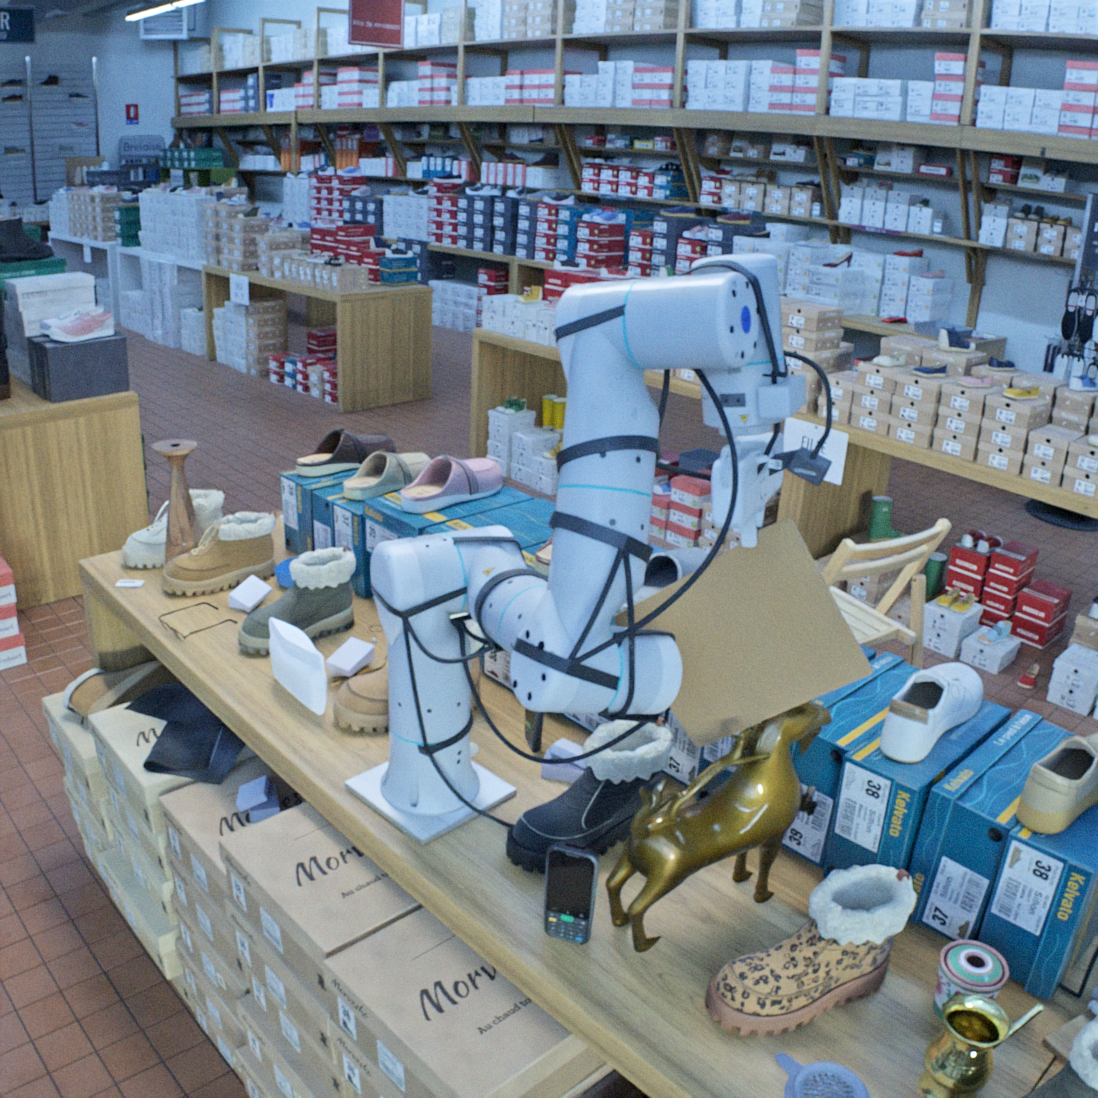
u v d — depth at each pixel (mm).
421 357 7001
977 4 5513
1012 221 6022
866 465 4412
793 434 4050
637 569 1075
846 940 1146
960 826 1264
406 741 1494
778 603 1226
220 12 13190
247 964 1650
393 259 6731
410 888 1443
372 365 6741
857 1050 1137
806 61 6547
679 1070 1109
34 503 3711
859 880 1212
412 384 7025
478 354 5428
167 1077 1912
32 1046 1937
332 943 1362
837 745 1383
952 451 3603
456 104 9380
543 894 1387
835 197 6892
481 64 9631
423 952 1359
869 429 3849
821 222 7053
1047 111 5462
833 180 6801
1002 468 3469
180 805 1814
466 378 7810
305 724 1756
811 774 1429
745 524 1120
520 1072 1177
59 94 12498
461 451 6016
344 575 2023
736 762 1269
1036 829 1193
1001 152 5671
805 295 6795
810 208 7114
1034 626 3937
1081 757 1324
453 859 1447
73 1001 2068
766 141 7534
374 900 1451
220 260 7599
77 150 12906
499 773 1654
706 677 1306
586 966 1262
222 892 1699
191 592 2194
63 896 2376
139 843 2028
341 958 1337
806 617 1214
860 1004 1207
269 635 1963
